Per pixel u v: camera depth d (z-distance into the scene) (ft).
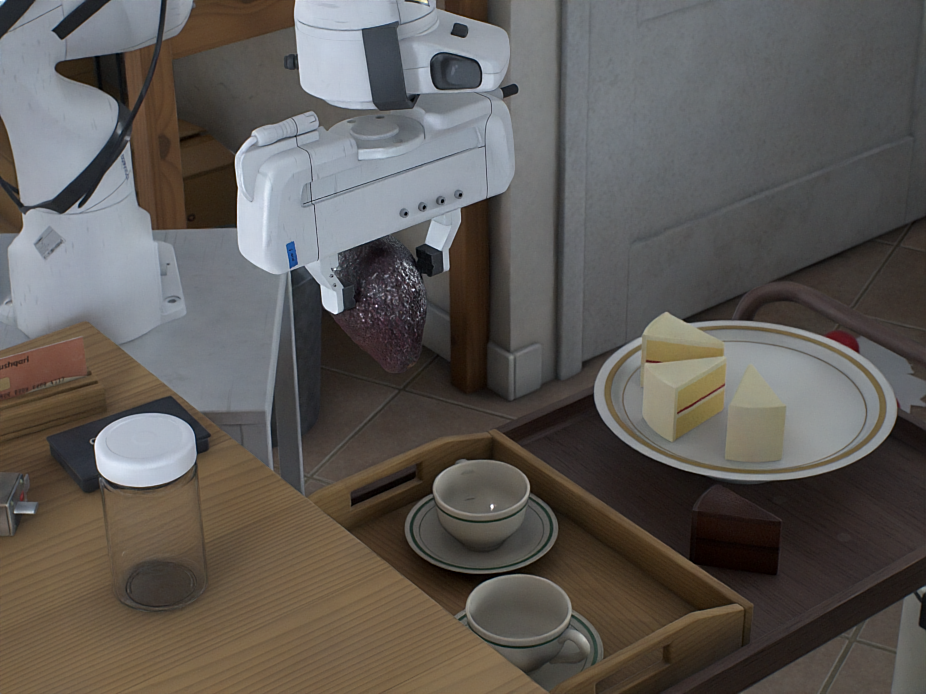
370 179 4.019
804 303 6.908
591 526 5.964
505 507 5.965
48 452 5.101
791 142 11.744
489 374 11.037
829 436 6.153
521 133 10.230
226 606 4.527
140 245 6.192
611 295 11.208
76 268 6.093
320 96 3.900
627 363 6.515
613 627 5.588
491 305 10.863
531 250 10.635
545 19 10.008
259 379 6.024
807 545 5.966
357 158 3.968
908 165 12.511
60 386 5.237
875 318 11.739
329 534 4.770
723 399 6.266
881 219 12.563
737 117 11.340
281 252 3.924
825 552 5.934
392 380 11.184
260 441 5.928
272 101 12.117
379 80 3.835
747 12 11.028
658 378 6.084
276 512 4.853
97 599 4.556
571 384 11.120
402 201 4.082
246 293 6.504
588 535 5.978
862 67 11.881
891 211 12.597
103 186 6.000
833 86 11.779
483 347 10.950
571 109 10.323
